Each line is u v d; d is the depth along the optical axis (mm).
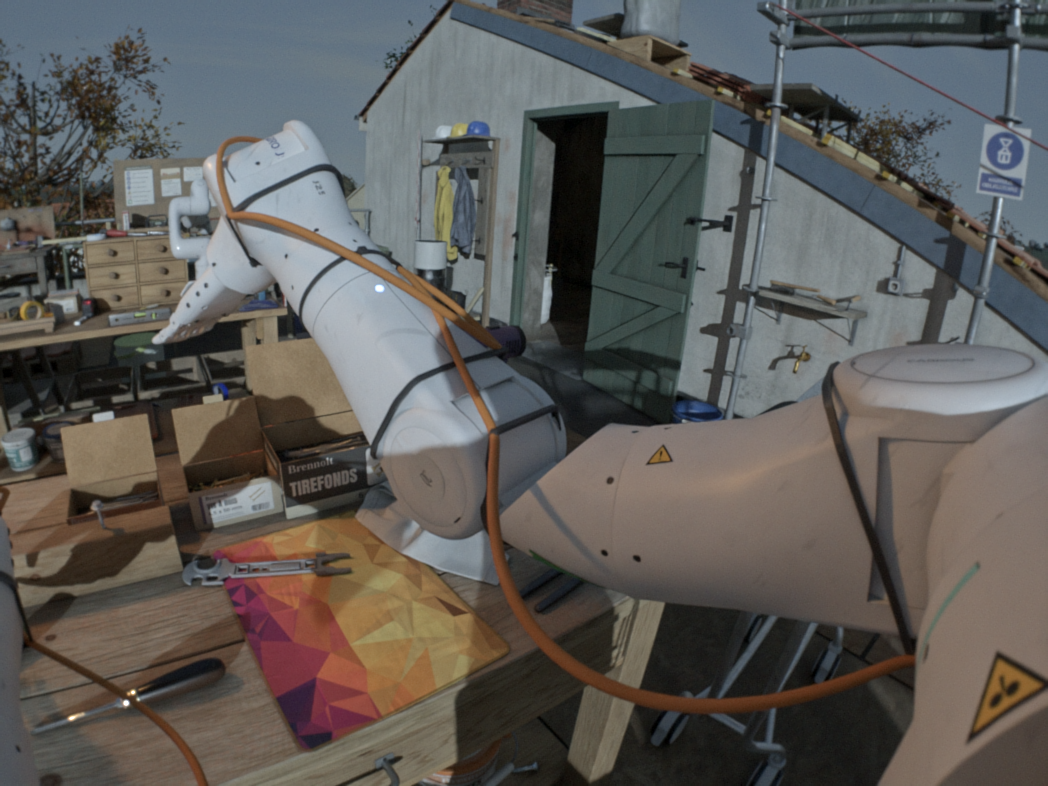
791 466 192
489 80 4554
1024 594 70
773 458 200
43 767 326
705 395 3285
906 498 161
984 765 55
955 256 1977
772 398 2904
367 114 6781
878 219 2245
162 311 1829
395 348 326
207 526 722
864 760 1125
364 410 343
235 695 465
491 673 543
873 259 2321
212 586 612
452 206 4859
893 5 1831
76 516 596
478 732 599
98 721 392
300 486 774
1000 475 113
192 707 439
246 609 583
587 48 3544
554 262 8806
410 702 491
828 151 2428
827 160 2395
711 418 3003
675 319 3176
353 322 342
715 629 1672
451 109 5117
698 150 2805
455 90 5013
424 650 562
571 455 272
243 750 407
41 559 503
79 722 384
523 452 320
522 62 4160
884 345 2340
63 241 4266
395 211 6415
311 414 903
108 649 480
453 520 308
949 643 85
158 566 603
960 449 145
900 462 162
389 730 474
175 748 391
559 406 3570
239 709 450
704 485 220
